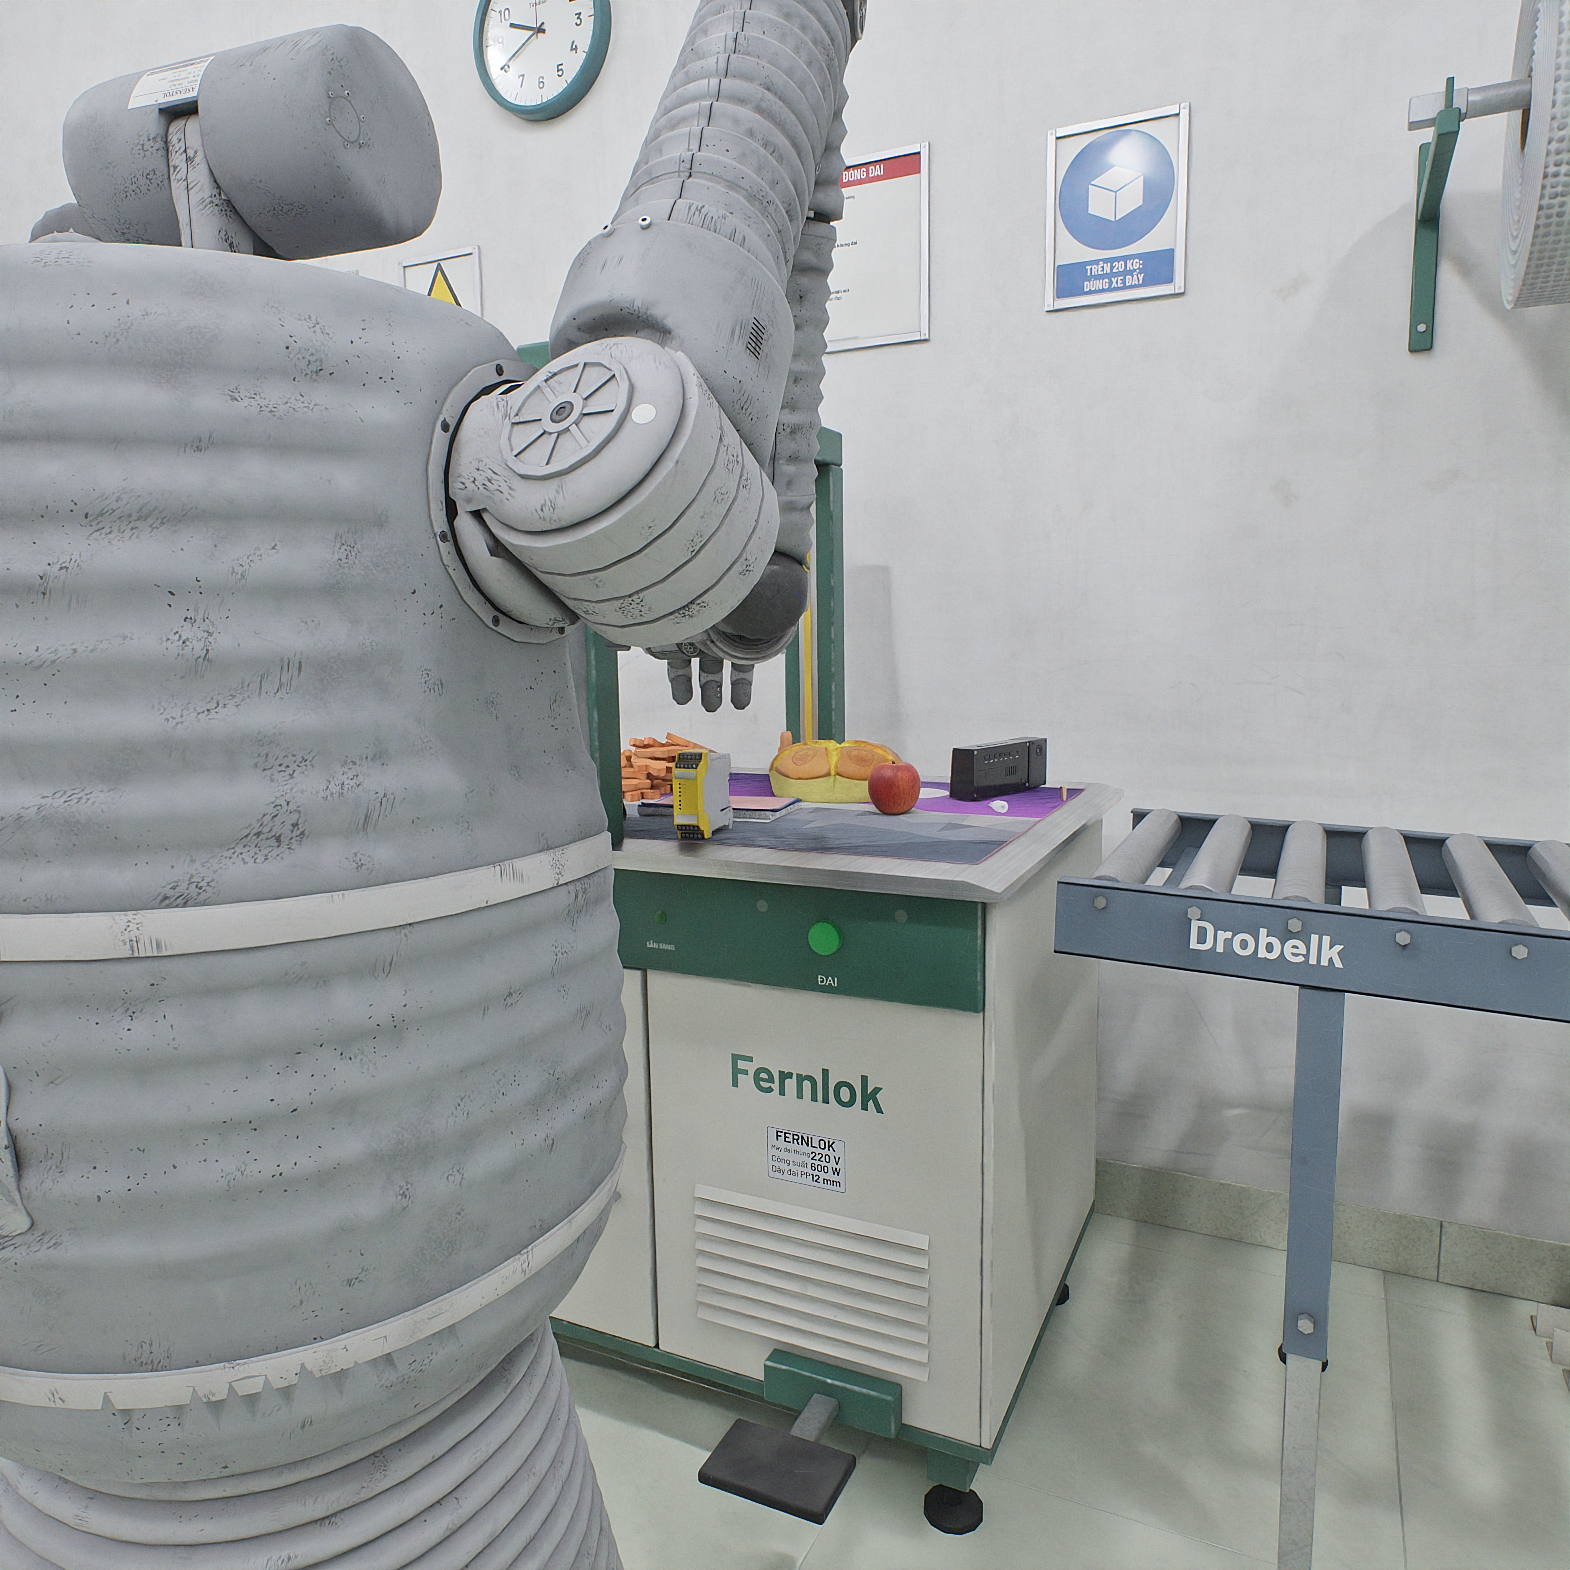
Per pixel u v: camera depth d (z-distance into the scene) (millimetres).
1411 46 1591
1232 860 1284
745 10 678
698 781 1300
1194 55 1708
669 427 507
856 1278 1273
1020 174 1837
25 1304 523
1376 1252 1801
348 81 641
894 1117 1229
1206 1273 1802
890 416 1980
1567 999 990
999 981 1177
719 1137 1331
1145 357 1790
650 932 1322
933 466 1958
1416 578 1669
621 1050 720
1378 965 1051
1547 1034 1670
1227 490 1764
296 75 625
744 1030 1297
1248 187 1699
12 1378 533
